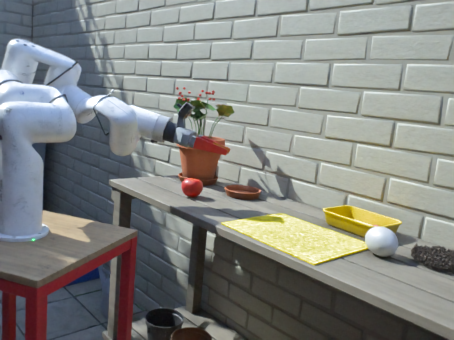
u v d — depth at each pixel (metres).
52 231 1.082
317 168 1.354
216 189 1.471
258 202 1.344
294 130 1.414
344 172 1.279
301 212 1.273
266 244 0.970
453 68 1.044
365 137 1.223
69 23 2.671
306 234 1.054
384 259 0.942
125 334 1.172
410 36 1.119
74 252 0.964
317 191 1.353
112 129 1.141
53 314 2.033
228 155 1.651
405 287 0.804
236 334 1.631
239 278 1.637
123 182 1.452
